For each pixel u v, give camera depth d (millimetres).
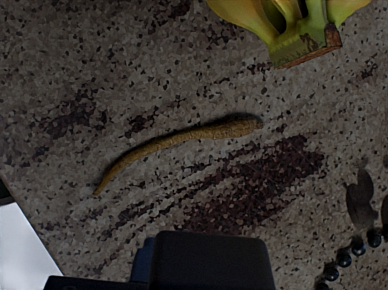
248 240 200
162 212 480
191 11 449
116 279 481
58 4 419
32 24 417
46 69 427
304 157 506
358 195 530
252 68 474
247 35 466
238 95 475
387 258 558
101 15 430
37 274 644
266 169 498
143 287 213
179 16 447
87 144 449
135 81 449
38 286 647
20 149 435
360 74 503
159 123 462
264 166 497
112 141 454
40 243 637
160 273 175
